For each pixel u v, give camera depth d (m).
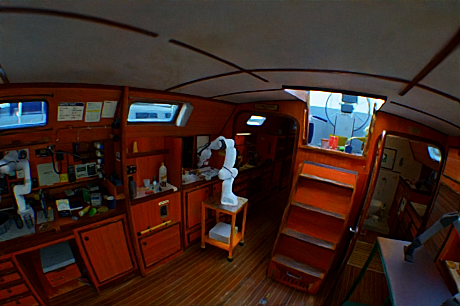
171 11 0.376
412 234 1.656
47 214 0.906
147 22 0.422
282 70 0.912
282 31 0.479
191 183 1.970
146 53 0.674
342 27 0.378
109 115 1.200
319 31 0.434
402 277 0.718
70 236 0.927
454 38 0.196
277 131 4.238
